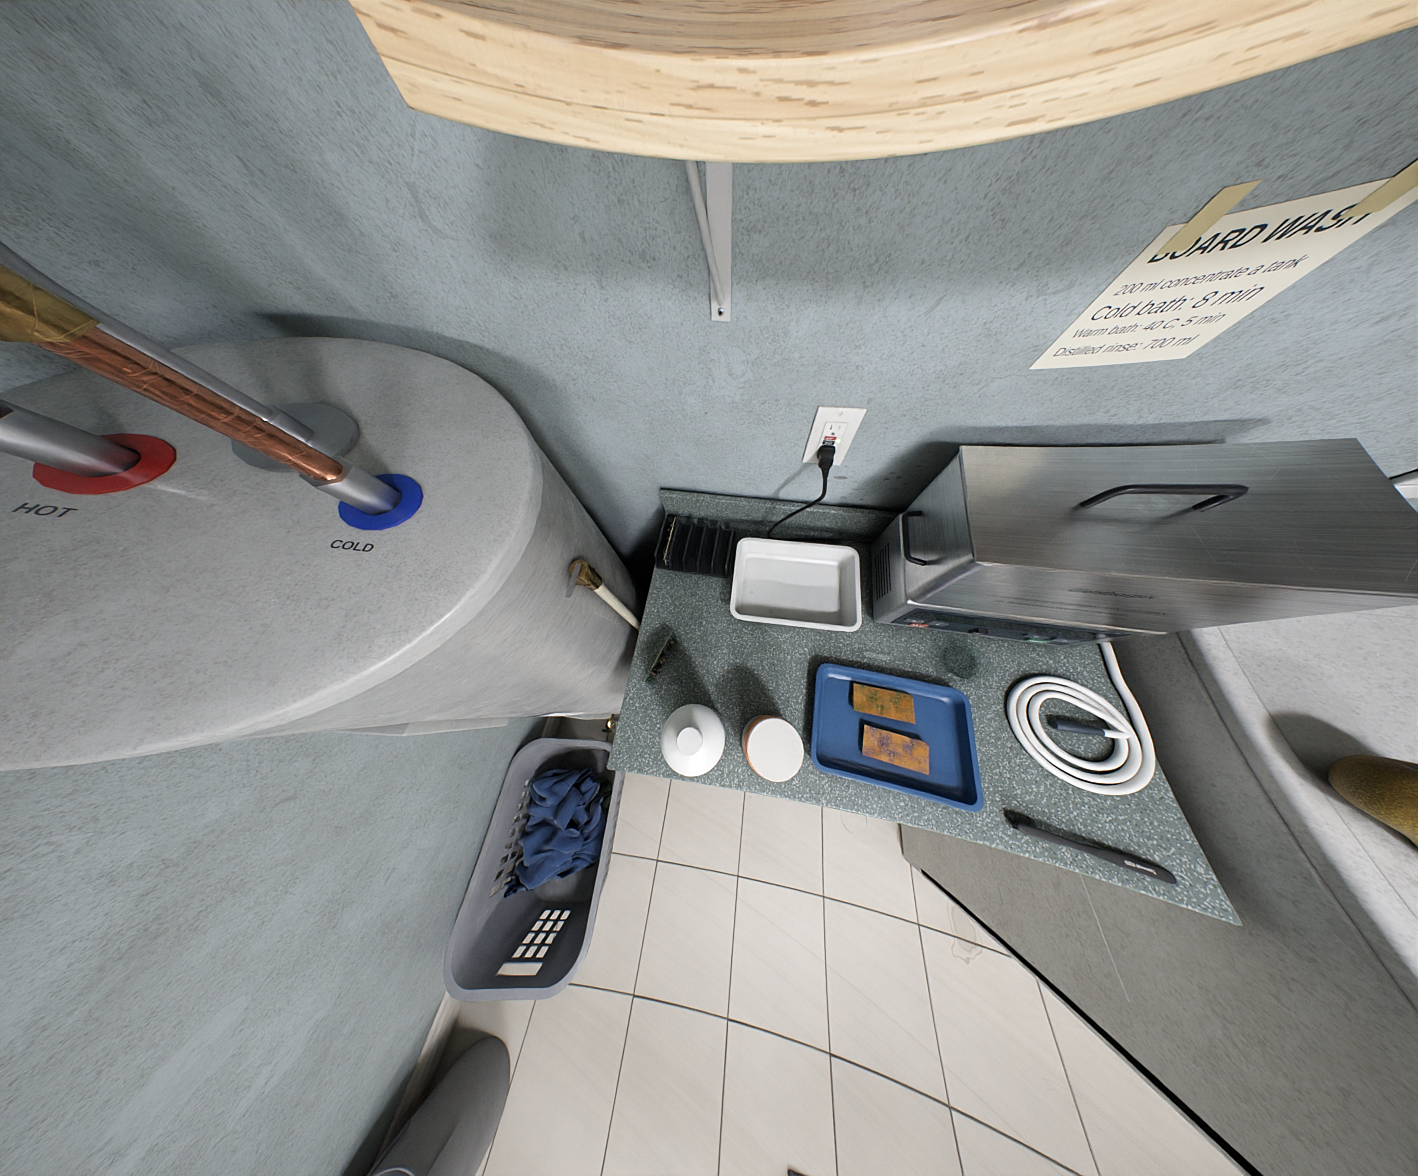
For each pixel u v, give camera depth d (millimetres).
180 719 289
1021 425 492
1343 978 492
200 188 422
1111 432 496
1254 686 548
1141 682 626
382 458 372
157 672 299
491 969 1036
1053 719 595
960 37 134
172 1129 668
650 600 702
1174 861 543
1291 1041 526
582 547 503
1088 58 138
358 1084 935
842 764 576
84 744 288
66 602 320
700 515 758
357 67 321
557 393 542
